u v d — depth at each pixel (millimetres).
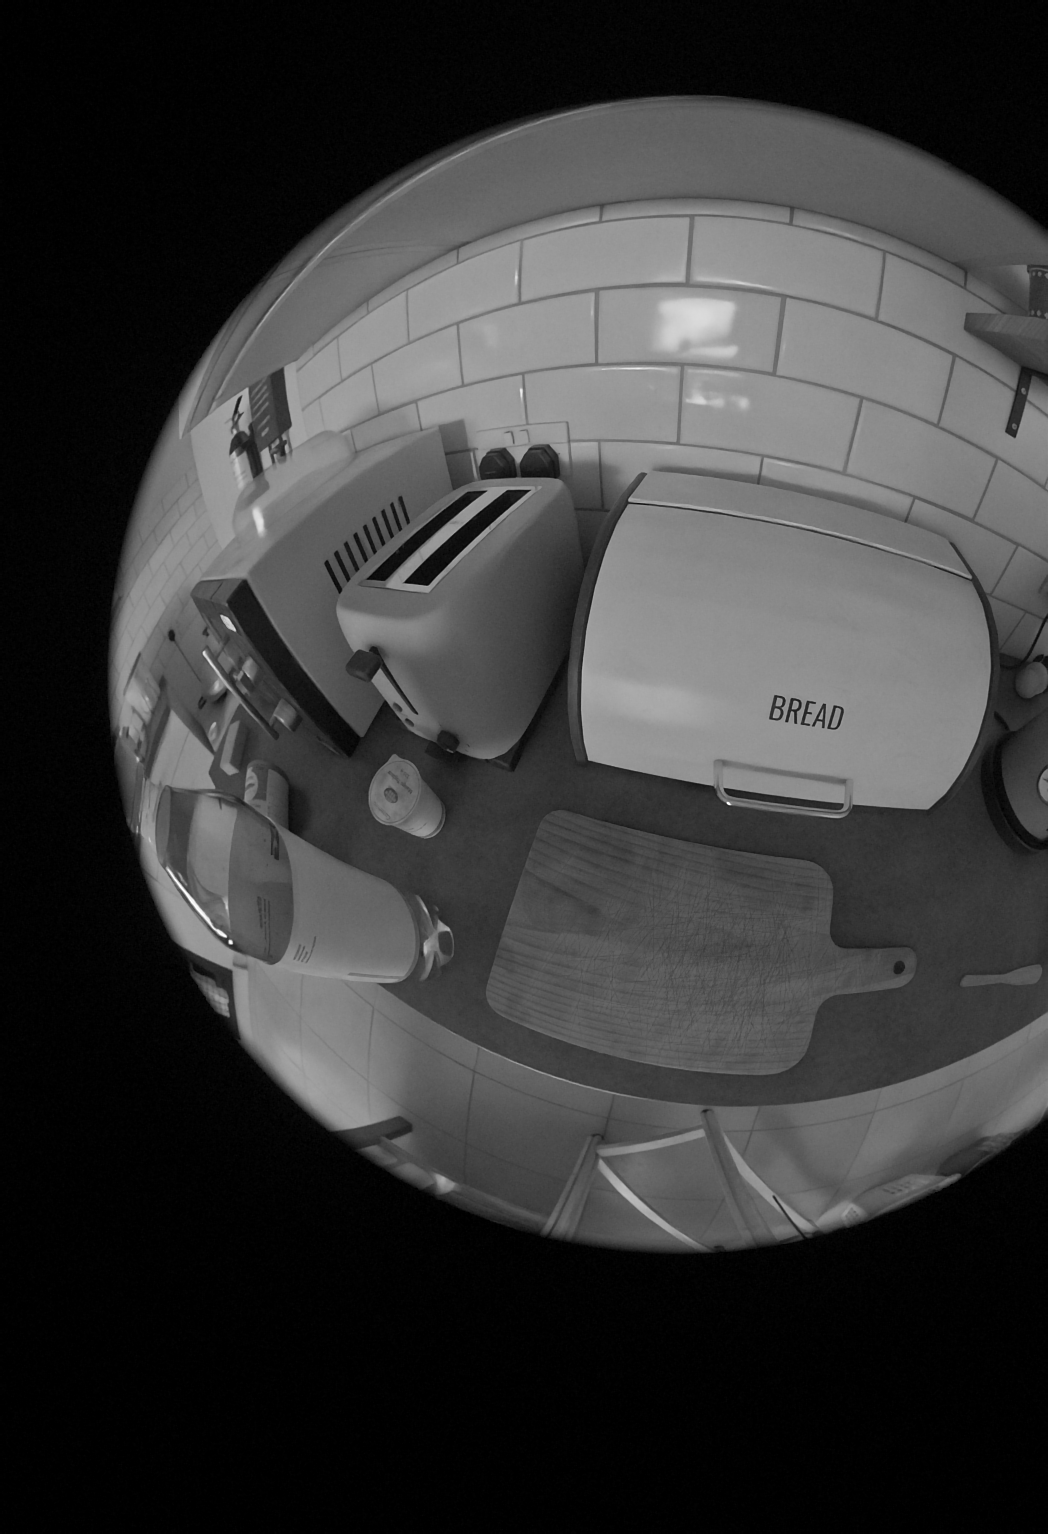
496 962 207
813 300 220
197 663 553
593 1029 182
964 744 264
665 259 205
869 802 317
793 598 273
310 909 83
